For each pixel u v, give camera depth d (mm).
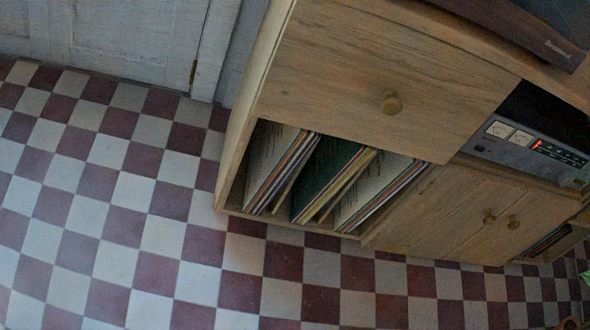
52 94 1095
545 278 1296
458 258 1090
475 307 1139
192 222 1033
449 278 1173
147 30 1066
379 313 1044
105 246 918
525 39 521
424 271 1161
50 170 969
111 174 1029
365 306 1045
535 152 760
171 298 906
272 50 604
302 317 979
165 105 1208
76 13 1011
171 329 862
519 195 831
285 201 1036
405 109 653
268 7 887
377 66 588
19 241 833
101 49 1124
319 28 542
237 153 800
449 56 560
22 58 1126
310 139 767
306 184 972
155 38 1089
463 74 584
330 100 648
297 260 1065
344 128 696
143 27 1057
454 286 1161
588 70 689
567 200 860
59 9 987
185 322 883
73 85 1139
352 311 1026
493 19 503
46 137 1015
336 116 675
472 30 540
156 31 1070
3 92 1034
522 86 799
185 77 1203
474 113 647
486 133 728
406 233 975
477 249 1044
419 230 962
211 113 1245
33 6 967
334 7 514
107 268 890
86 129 1075
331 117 678
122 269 902
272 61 593
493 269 1244
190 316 896
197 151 1155
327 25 538
